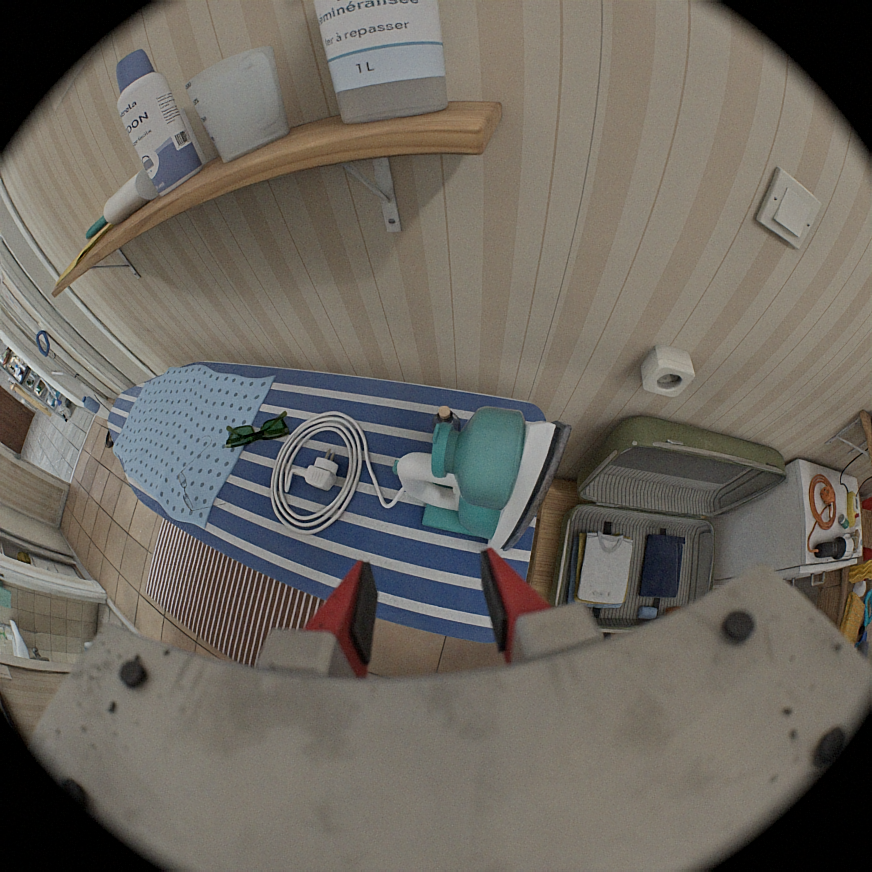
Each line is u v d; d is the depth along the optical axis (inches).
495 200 10.27
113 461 63.21
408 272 14.83
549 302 14.44
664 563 27.72
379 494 18.04
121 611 43.84
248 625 44.36
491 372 21.05
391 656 42.01
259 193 10.92
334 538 17.33
